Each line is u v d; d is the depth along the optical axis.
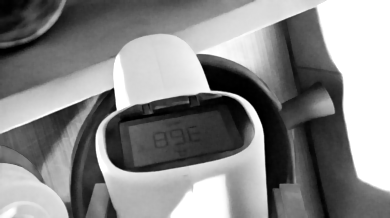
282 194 0.242
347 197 0.685
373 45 0.594
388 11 0.569
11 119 0.450
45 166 0.600
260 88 0.623
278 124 0.637
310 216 0.710
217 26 0.499
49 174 0.602
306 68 0.672
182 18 0.508
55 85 0.459
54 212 0.494
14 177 0.491
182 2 0.539
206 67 0.607
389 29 0.574
